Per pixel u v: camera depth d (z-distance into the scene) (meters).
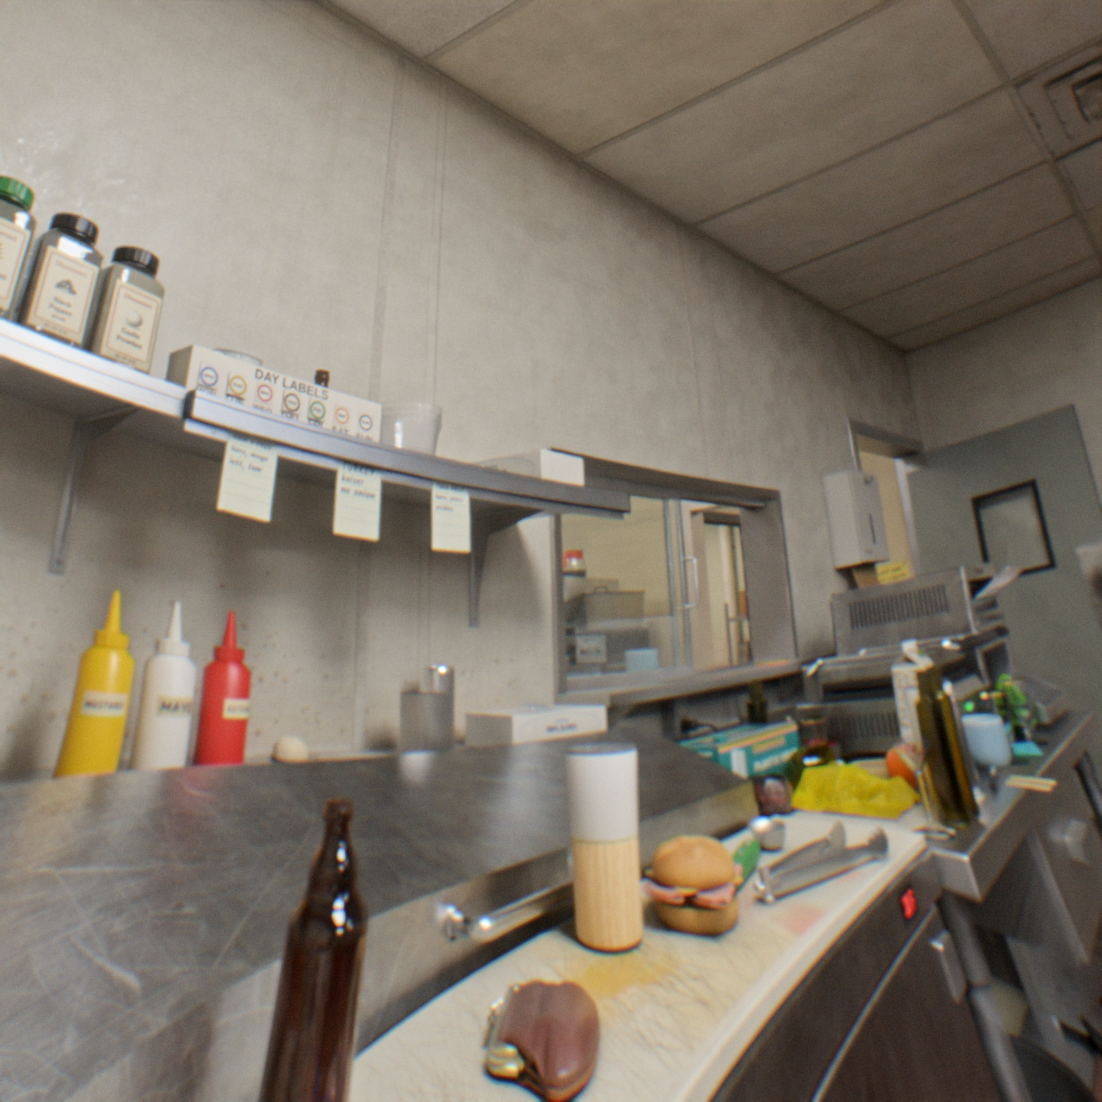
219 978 0.535
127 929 0.546
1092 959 2.256
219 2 1.709
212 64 1.619
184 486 1.143
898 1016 0.738
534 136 2.370
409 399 1.584
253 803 0.714
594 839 0.714
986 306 3.624
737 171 2.545
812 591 2.313
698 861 0.722
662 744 1.179
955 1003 0.821
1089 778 1.574
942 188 2.696
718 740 1.209
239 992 0.534
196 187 1.455
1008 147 2.519
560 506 1.321
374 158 1.850
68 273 0.968
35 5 1.355
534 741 1.090
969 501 3.262
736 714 1.750
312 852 0.670
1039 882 1.091
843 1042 0.667
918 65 2.173
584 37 2.060
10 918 0.533
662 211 2.714
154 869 0.595
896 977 0.761
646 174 2.542
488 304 1.899
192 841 0.635
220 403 0.957
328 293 1.569
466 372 1.738
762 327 2.911
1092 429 3.144
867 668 1.494
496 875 0.718
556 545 1.642
